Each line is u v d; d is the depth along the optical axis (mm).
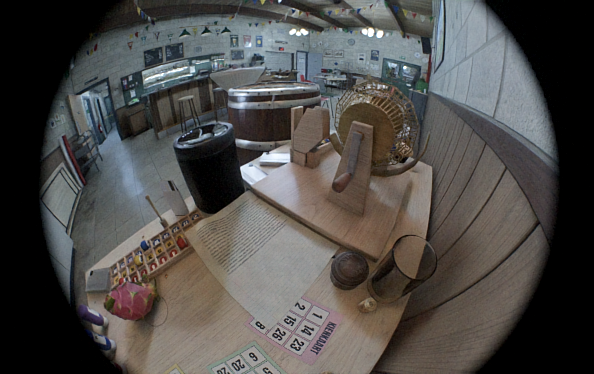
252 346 179
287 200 418
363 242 322
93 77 1629
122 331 116
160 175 1819
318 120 426
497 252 87
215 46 4543
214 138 316
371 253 300
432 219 410
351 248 323
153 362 99
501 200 110
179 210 381
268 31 5787
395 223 389
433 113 1267
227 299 244
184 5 2223
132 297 146
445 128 601
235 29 4668
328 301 251
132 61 2515
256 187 455
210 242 325
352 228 351
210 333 185
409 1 2078
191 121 3407
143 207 1347
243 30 4936
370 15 4021
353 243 321
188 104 3144
